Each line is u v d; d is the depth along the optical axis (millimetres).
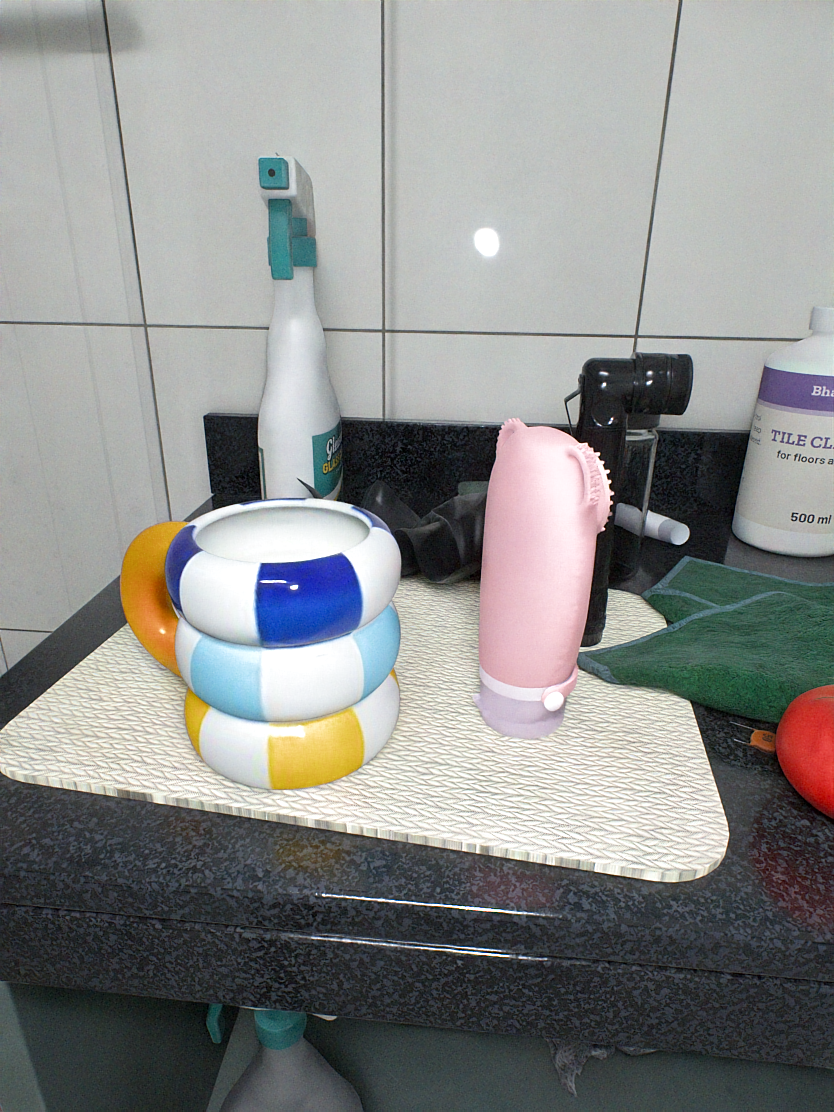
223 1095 588
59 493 645
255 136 516
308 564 234
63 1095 361
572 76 484
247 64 499
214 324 572
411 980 239
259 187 424
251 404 595
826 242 508
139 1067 449
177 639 262
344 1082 499
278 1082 456
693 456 562
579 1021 239
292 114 509
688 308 534
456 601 416
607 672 331
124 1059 427
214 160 525
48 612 697
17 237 561
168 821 257
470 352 562
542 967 230
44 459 633
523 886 232
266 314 565
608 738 298
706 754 296
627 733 301
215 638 246
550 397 569
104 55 506
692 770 280
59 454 630
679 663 323
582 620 267
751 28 464
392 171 517
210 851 244
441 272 540
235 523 297
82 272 566
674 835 248
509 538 267
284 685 241
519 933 225
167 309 571
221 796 263
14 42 508
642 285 532
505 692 287
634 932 221
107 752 285
